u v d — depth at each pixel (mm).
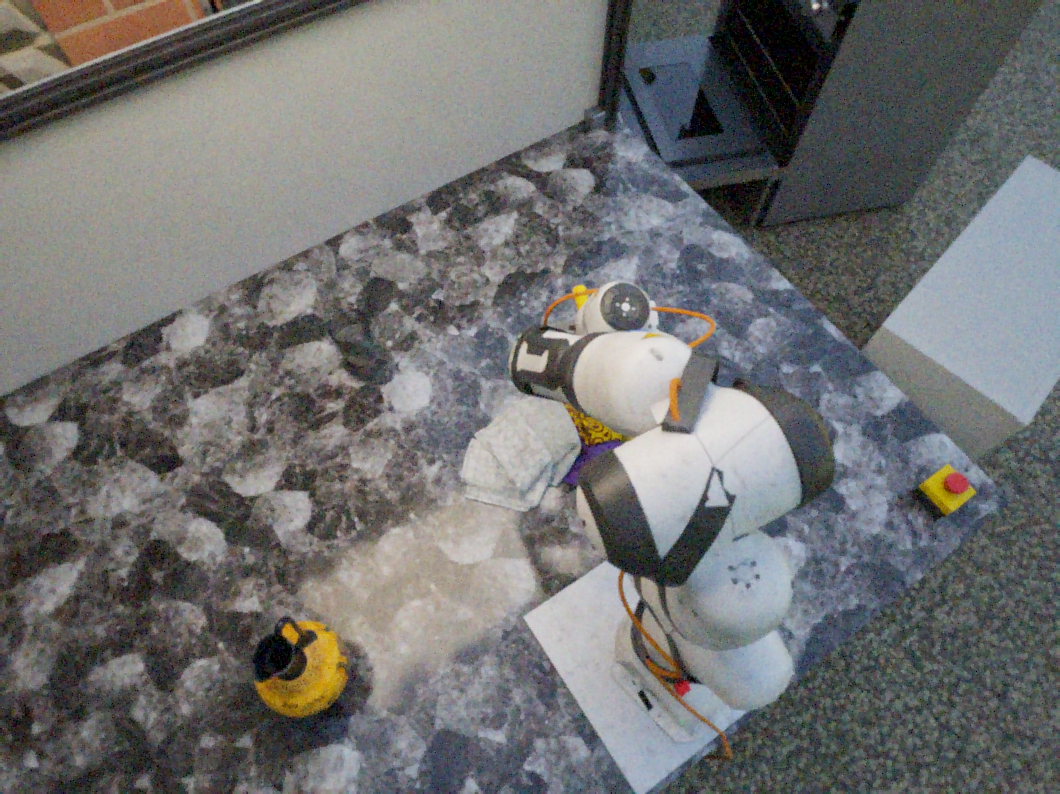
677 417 541
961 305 1487
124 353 1402
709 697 1015
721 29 2557
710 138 2319
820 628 1146
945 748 1748
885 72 2007
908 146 2328
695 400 555
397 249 1532
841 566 1196
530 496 1241
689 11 3232
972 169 2743
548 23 1428
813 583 1182
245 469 1281
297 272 1501
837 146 2251
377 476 1275
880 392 1362
